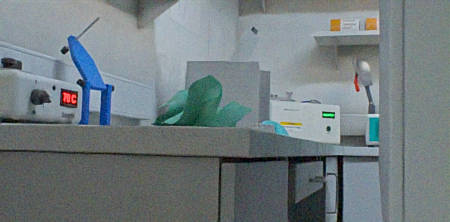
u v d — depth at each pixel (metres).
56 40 1.366
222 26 2.822
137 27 1.818
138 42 1.834
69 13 1.423
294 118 2.509
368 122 2.469
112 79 1.561
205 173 0.665
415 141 0.222
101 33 1.588
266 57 3.086
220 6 2.780
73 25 1.442
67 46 1.309
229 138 0.651
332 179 2.073
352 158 2.331
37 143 0.717
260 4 3.124
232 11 3.015
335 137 2.621
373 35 2.709
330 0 3.022
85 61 1.279
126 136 0.685
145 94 1.783
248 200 0.725
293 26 3.062
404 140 0.230
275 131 1.373
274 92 3.055
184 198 0.669
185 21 2.275
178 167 0.674
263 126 1.278
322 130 2.585
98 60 1.572
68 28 1.419
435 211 0.218
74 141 0.703
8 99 0.776
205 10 2.544
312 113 2.562
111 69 1.648
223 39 2.841
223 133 0.653
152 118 1.949
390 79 0.234
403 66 0.233
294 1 3.074
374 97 2.913
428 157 0.221
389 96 0.234
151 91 1.831
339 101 2.958
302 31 3.046
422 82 0.224
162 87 2.039
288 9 3.079
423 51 0.225
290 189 1.155
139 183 0.686
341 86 2.963
